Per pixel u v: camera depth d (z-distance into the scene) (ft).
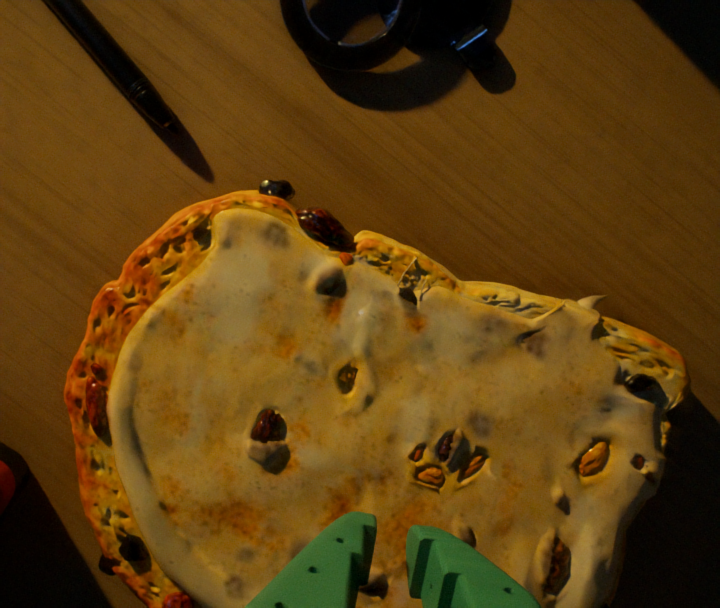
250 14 0.524
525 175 0.541
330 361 0.493
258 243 0.483
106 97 0.526
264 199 0.485
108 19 0.521
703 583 0.576
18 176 0.530
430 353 0.496
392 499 0.503
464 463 0.501
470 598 0.341
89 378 0.490
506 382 0.496
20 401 0.546
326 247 0.487
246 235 0.483
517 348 0.495
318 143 0.534
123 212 0.534
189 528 0.501
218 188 0.535
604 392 0.498
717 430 0.564
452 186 0.540
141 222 0.536
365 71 0.530
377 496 0.502
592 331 0.496
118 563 0.508
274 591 0.321
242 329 0.489
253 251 0.483
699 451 0.565
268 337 0.490
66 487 0.553
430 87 0.532
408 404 0.496
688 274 0.551
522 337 0.495
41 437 0.549
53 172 0.530
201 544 0.503
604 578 0.506
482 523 0.506
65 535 0.557
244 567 0.504
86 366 0.492
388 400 0.496
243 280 0.484
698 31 0.534
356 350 0.492
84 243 0.536
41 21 0.520
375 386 0.495
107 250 0.537
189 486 0.497
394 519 0.504
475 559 0.376
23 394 0.545
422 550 0.393
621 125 0.539
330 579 0.336
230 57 0.526
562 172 0.541
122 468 0.492
